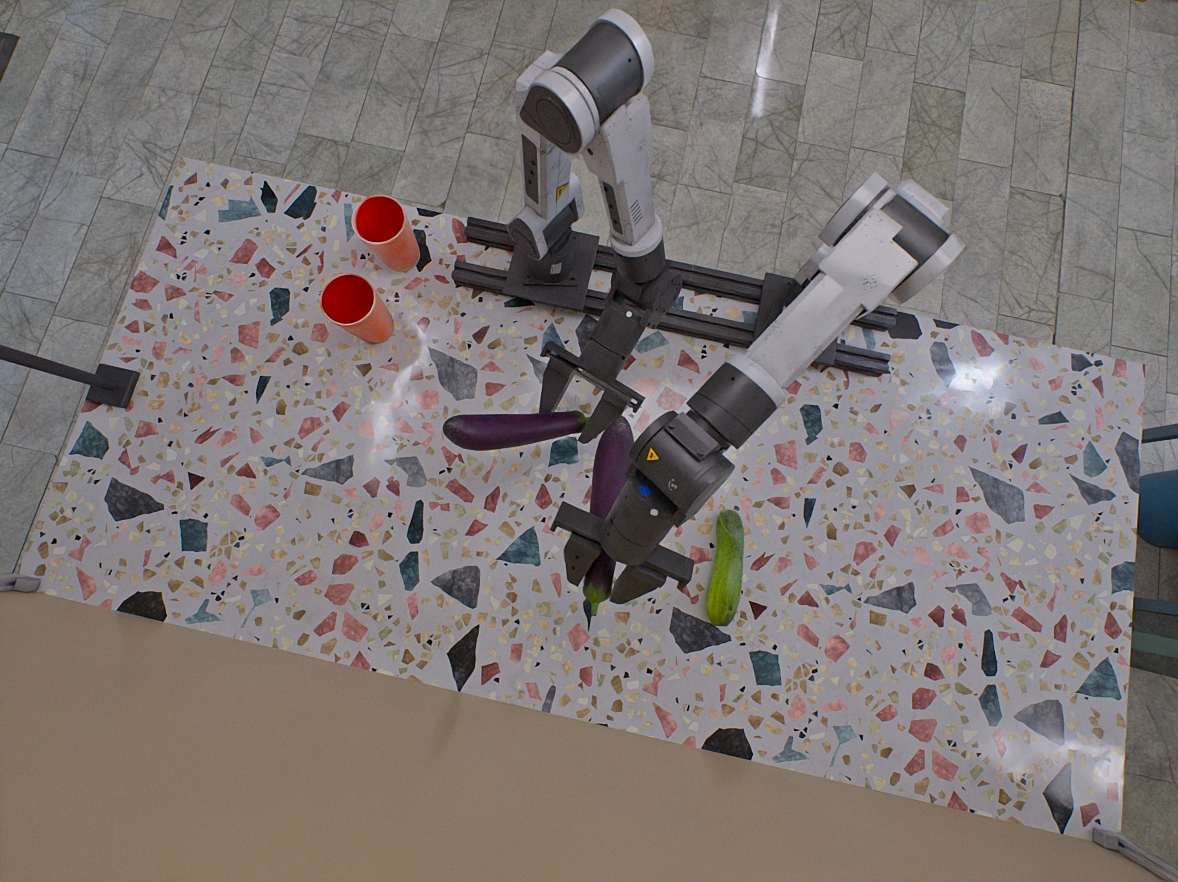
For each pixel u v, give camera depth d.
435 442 0.823
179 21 1.777
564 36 1.789
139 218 1.659
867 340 0.861
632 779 0.612
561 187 0.622
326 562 0.791
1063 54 1.805
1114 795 0.754
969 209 1.705
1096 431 0.841
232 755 0.479
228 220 0.879
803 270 0.687
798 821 0.602
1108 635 0.790
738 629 0.784
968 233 1.691
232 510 0.802
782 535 0.807
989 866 0.598
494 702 0.754
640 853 0.472
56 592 0.779
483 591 0.788
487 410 0.833
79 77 1.738
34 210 1.658
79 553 0.788
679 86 1.764
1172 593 1.515
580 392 0.840
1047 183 1.724
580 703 0.764
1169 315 1.655
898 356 0.857
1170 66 1.803
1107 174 1.733
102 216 1.659
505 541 0.800
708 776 0.668
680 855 0.482
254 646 0.759
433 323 0.855
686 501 0.416
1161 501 1.446
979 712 0.770
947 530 0.812
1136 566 1.527
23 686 0.515
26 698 0.495
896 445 0.833
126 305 0.853
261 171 1.692
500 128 1.729
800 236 1.681
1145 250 1.690
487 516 0.806
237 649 0.733
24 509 1.508
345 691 0.675
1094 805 0.752
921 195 0.459
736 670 0.774
